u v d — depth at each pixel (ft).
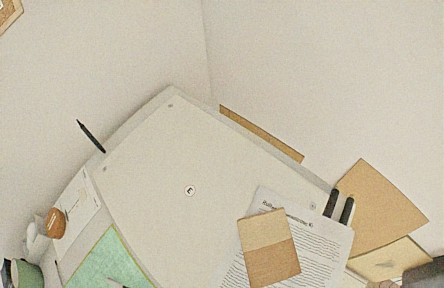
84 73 0.839
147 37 1.145
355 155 1.340
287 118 1.727
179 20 1.292
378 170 1.195
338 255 0.664
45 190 0.806
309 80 1.250
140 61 1.228
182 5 1.204
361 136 1.176
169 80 1.636
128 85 1.253
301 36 1.030
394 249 1.322
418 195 0.861
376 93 0.860
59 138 0.844
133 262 0.717
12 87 0.322
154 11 1.037
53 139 0.792
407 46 0.470
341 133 1.333
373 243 1.628
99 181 0.936
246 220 0.806
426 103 0.529
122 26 0.900
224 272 0.676
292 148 1.972
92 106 1.032
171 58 1.496
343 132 1.309
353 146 1.304
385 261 1.525
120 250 0.746
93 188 0.956
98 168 0.992
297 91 1.414
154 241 0.753
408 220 1.039
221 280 0.654
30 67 0.412
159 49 1.320
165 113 1.252
